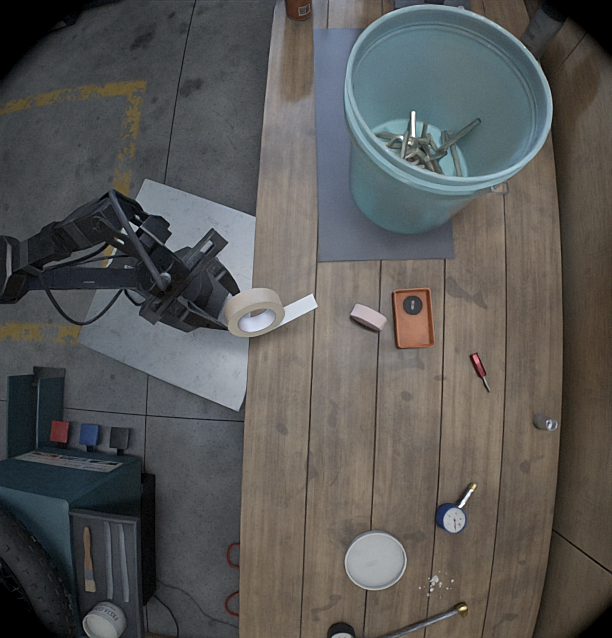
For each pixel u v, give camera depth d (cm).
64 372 162.1
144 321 87.3
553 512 69.6
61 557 95.1
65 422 145.5
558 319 72.2
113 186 168.4
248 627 68.7
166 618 154.7
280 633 68.6
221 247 45.8
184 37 173.7
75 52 174.6
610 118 57.6
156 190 89.4
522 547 69.2
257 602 69.1
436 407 71.3
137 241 31.3
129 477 134.9
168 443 160.2
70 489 105.2
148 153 169.3
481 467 70.4
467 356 71.9
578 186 69.3
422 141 69.2
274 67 76.5
